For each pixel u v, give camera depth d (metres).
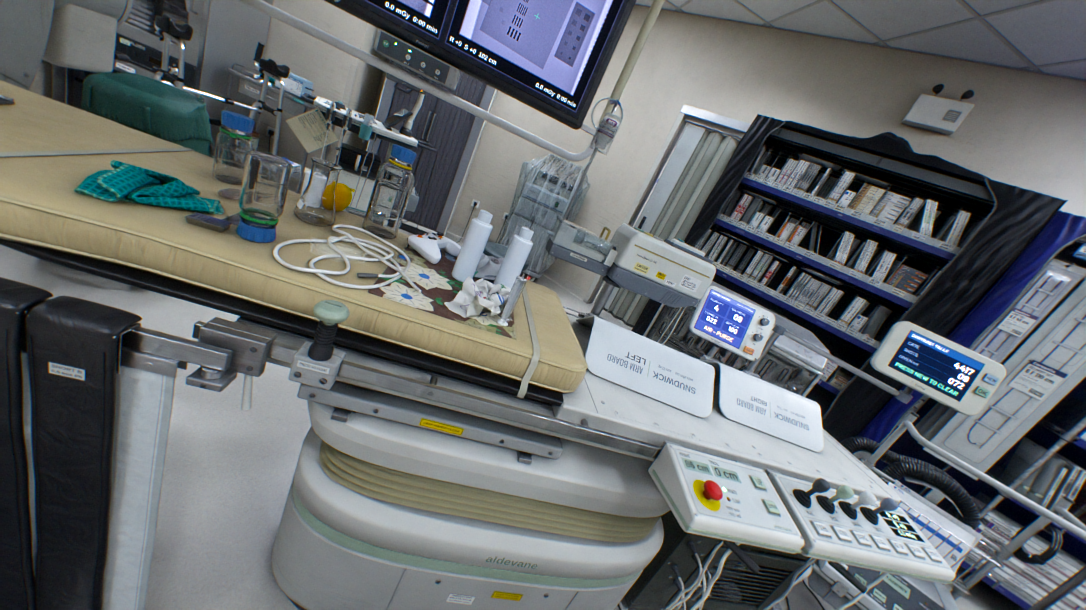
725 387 1.018
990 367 1.121
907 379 1.177
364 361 0.652
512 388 0.697
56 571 0.587
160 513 0.943
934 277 2.175
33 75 1.392
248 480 1.098
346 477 0.751
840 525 0.757
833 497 0.774
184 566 0.874
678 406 0.911
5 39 1.279
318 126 2.263
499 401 0.711
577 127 1.527
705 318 1.381
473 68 1.388
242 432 1.219
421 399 0.667
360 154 2.664
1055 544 1.185
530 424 0.670
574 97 1.474
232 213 0.685
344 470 0.758
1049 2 1.942
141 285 0.541
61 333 0.442
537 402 0.762
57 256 0.516
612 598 0.993
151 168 0.709
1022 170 2.441
